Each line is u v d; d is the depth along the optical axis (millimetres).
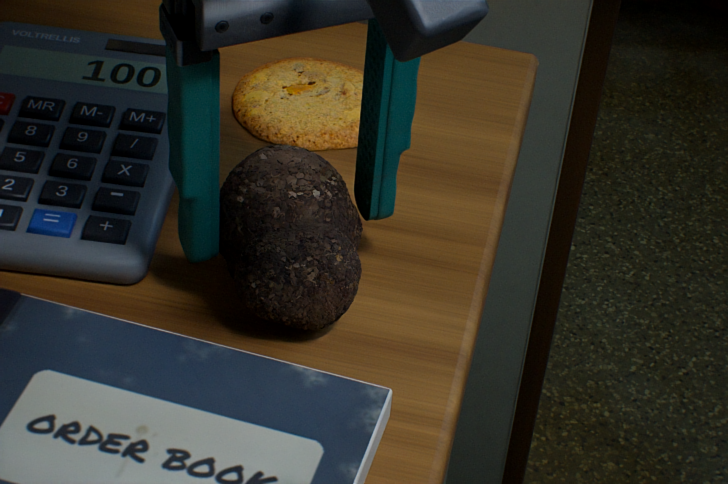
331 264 579
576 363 1771
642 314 1842
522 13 780
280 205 591
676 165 2069
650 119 2145
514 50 794
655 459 1669
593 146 2087
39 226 617
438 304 623
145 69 697
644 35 2306
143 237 620
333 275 579
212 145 559
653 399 1737
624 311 1844
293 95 711
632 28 2318
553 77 799
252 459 535
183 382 560
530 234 863
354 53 754
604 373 1763
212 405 553
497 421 954
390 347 602
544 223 856
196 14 510
